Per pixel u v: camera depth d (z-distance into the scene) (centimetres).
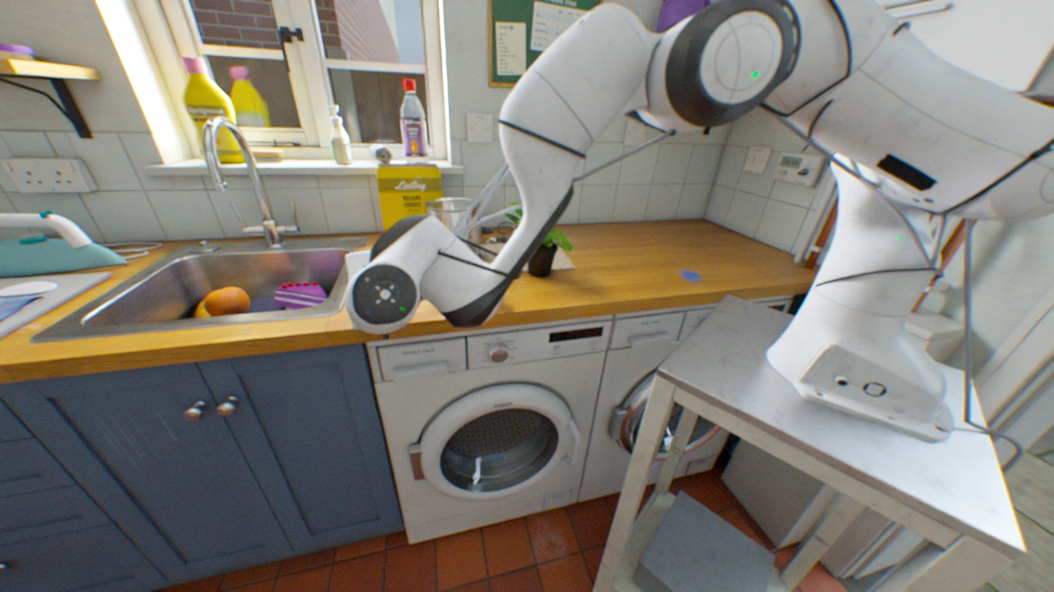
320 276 108.5
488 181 122.6
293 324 69.9
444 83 113.1
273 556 108.8
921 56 34.0
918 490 39.6
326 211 114.0
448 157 125.1
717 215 145.9
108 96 88.9
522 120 37.4
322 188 110.7
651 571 84.1
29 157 90.2
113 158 94.5
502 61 106.0
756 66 29.6
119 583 88.4
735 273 101.3
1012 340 72.8
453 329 75.5
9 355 58.6
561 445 102.3
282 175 106.2
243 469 81.4
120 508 77.9
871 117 36.4
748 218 131.9
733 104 31.6
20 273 81.5
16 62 68.5
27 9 79.0
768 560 87.1
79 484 72.8
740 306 76.7
